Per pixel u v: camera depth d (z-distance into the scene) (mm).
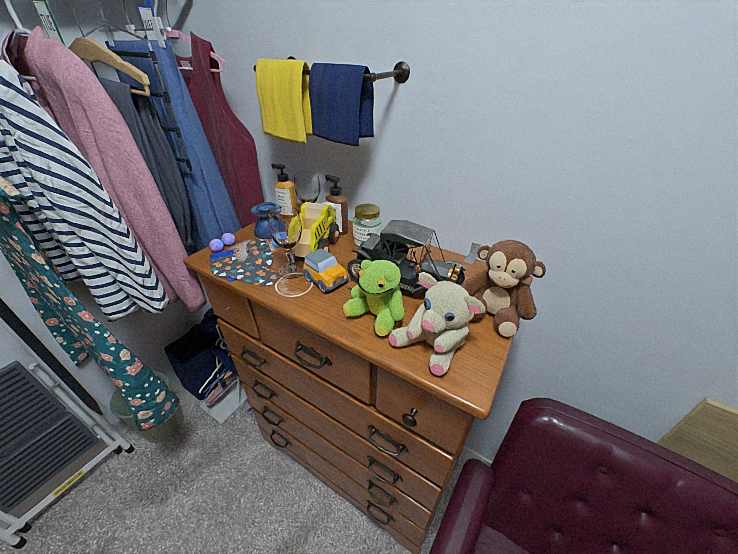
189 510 1256
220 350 1519
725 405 686
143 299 820
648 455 636
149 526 1214
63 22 917
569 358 884
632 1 499
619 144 595
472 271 810
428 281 576
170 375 1630
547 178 687
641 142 577
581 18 538
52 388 1140
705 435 726
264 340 871
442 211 862
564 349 878
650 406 829
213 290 883
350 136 715
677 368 744
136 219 784
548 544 785
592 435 672
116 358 848
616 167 614
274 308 706
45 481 1176
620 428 689
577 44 556
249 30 894
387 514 1067
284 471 1370
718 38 473
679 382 758
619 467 644
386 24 701
